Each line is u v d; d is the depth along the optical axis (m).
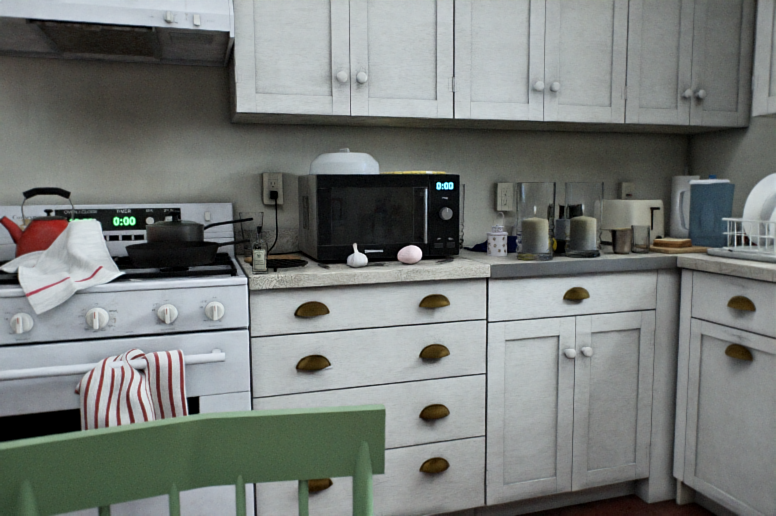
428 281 1.899
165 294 1.612
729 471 1.999
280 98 1.980
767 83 2.113
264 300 1.753
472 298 1.950
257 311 1.750
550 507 2.211
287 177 2.329
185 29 1.761
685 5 2.405
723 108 2.519
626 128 2.557
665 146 2.830
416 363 1.914
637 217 2.401
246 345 1.680
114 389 1.506
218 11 1.773
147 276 1.649
